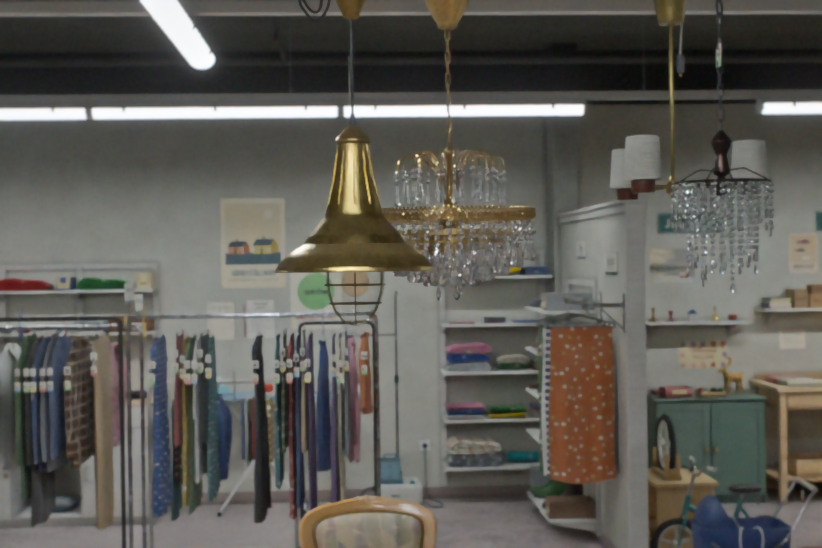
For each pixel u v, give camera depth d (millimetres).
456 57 8623
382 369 9194
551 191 9042
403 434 9206
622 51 9282
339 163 2516
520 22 8150
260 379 6436
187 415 6501
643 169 3106
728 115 9331
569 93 7316
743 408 8840
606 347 7021
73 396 6315
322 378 7004
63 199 9052
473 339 9232
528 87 9243
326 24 8121
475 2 4723
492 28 8345
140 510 8412
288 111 7200
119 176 9075
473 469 8853
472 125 9221
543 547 7597
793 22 8290
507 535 7944
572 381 7010
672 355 9319
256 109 7185
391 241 2472
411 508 4491
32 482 6297
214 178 9114
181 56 8525
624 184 3476
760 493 8851
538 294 9257
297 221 9151
